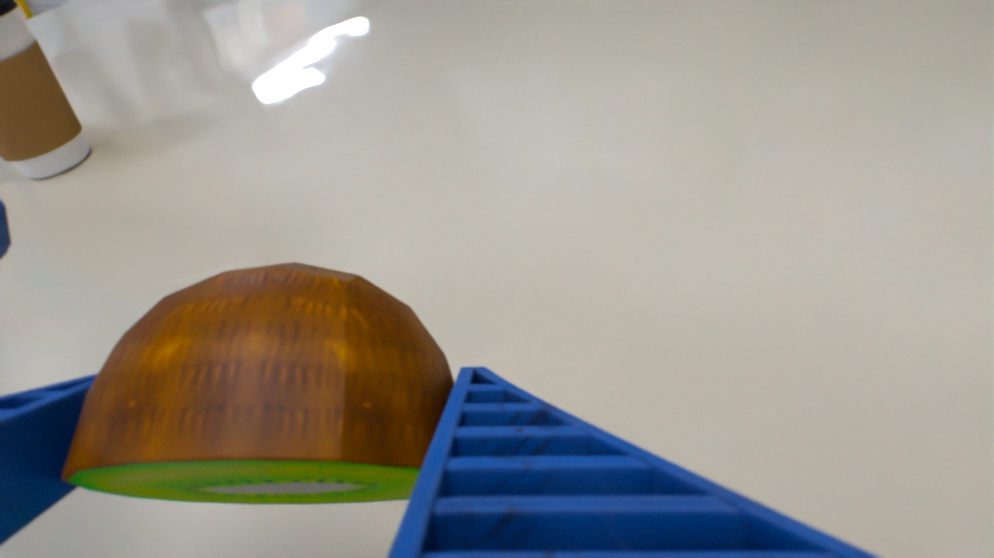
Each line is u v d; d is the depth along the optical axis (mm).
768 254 228
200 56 538
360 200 308
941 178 244
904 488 156
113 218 339
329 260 274
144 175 374
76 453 73
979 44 318
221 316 76
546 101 355
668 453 175
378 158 338
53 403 84
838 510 155
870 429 169
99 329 265
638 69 366
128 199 354
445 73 413
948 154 254
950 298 198
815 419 175
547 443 66
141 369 73
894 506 153
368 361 77
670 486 55
